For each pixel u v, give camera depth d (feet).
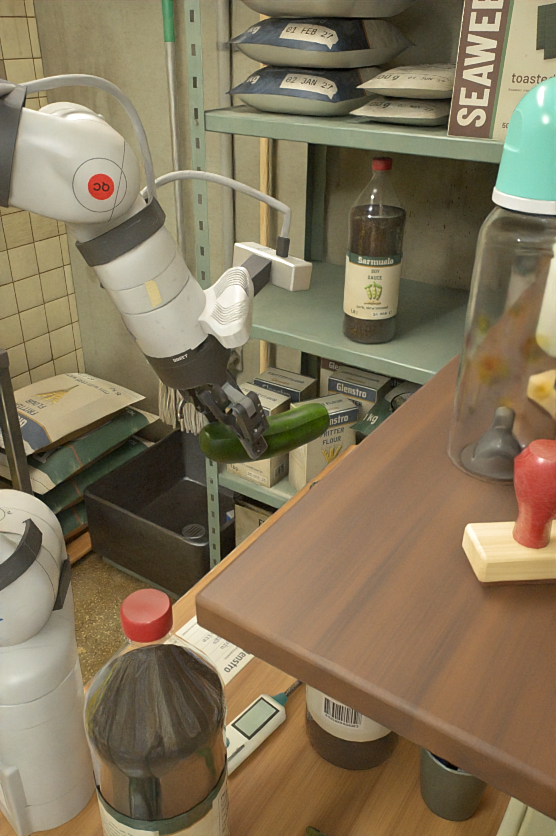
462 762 0.849
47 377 7.951
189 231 6.662
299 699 2.645
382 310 4.304
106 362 8.134
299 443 2.548
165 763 1.595
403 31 4.896
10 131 1.522
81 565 7.160
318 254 5.894
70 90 6.771
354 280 4.257
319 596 1.026
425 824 2.251
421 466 1.324
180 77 6.034
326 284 5.391
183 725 1.651
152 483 7.600
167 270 1.898
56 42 6.629
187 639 2.880
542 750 0.819
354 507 1.211
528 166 1.027
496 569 1.021
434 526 1.169
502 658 0.933
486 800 2.322
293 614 0.995
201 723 1.656
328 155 5.569
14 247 7.130
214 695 1.723
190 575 6.284
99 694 1.723
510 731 0.839
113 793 1.672
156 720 1.662
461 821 2.262
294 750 2.465
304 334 4.549
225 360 2.163
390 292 4.270
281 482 5.409
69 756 2.142
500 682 0.899
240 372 7.034
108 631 6.406
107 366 8.154
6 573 1.688
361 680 0.901
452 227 5.253
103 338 7.990
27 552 1.727
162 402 7.496
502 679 0.903
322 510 1.203
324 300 5.091
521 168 1.036
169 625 1.576
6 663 1.938
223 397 2.191
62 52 6.637
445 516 1.193
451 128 3.512
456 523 1.177
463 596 1.030
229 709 2.605
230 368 7.087
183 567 6.294
